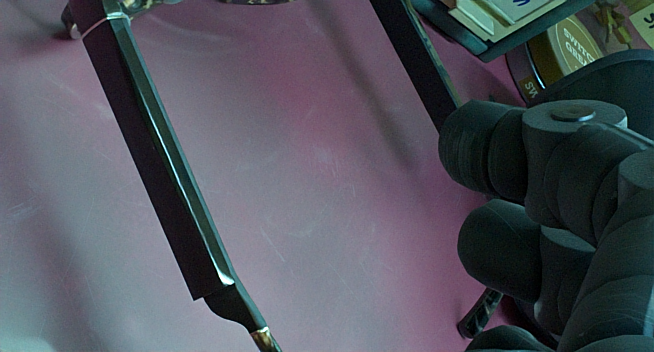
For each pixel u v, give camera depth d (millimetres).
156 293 271
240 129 326
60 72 278
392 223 369
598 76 426
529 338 182
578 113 154
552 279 167
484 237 176
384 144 387
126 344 257
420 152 405
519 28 466
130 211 277
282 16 371
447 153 165
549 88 447
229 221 304
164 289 274
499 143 158
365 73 398
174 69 314
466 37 467
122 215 274
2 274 238
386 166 382
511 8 451
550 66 487
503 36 467
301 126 352
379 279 349
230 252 299
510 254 172
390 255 360
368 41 410
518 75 497
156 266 275
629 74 417
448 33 464
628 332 97
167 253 280
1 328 232
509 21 457
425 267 373
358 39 405
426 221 387
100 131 280
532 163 154
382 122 392
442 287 376
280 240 318
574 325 102
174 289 277
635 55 426
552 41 488
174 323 272
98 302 256
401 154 393
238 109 330
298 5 382
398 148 393
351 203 355
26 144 259
